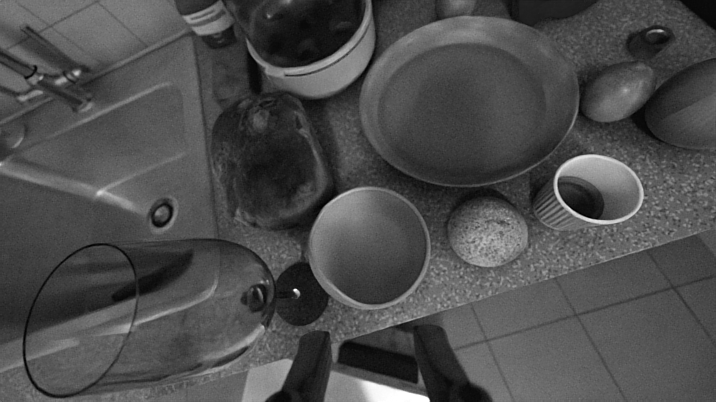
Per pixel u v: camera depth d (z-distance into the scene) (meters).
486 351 0.998
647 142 0.279
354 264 0.301
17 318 0.488
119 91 0.516
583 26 0.336
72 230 0.619
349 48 0.312
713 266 0.922
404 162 0.327
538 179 0.293
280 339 0.304
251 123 0.291
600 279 0.985
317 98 0.370
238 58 0.421
